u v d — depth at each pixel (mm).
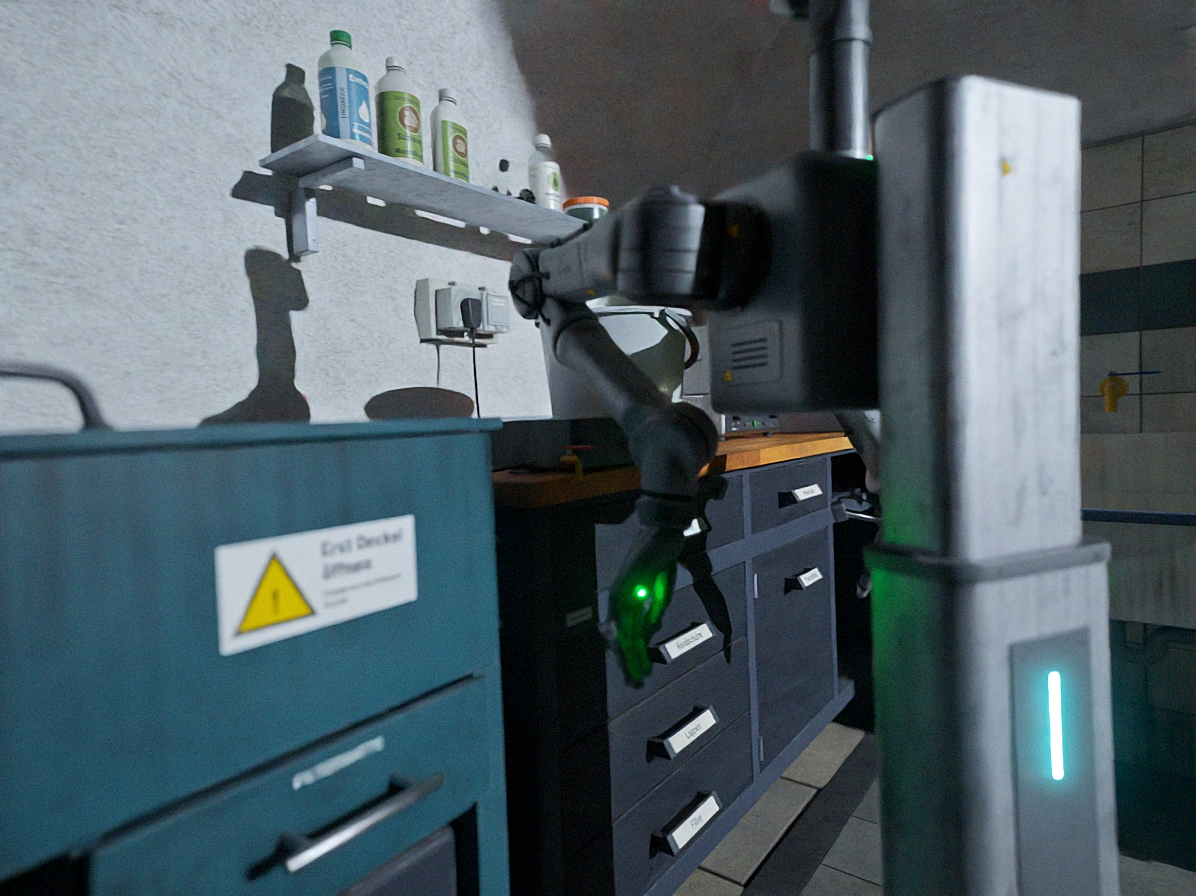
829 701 1664
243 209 1223
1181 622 1401
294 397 1277
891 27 2042
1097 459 1770
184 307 1140
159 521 481
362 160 1175
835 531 2124
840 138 750
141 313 1093
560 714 886
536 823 857
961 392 577
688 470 725
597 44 1773
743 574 1307
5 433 415
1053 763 600
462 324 1490
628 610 771
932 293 582
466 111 1568
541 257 907
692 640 1081
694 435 718
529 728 856
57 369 477
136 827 482
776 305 687
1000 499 594
